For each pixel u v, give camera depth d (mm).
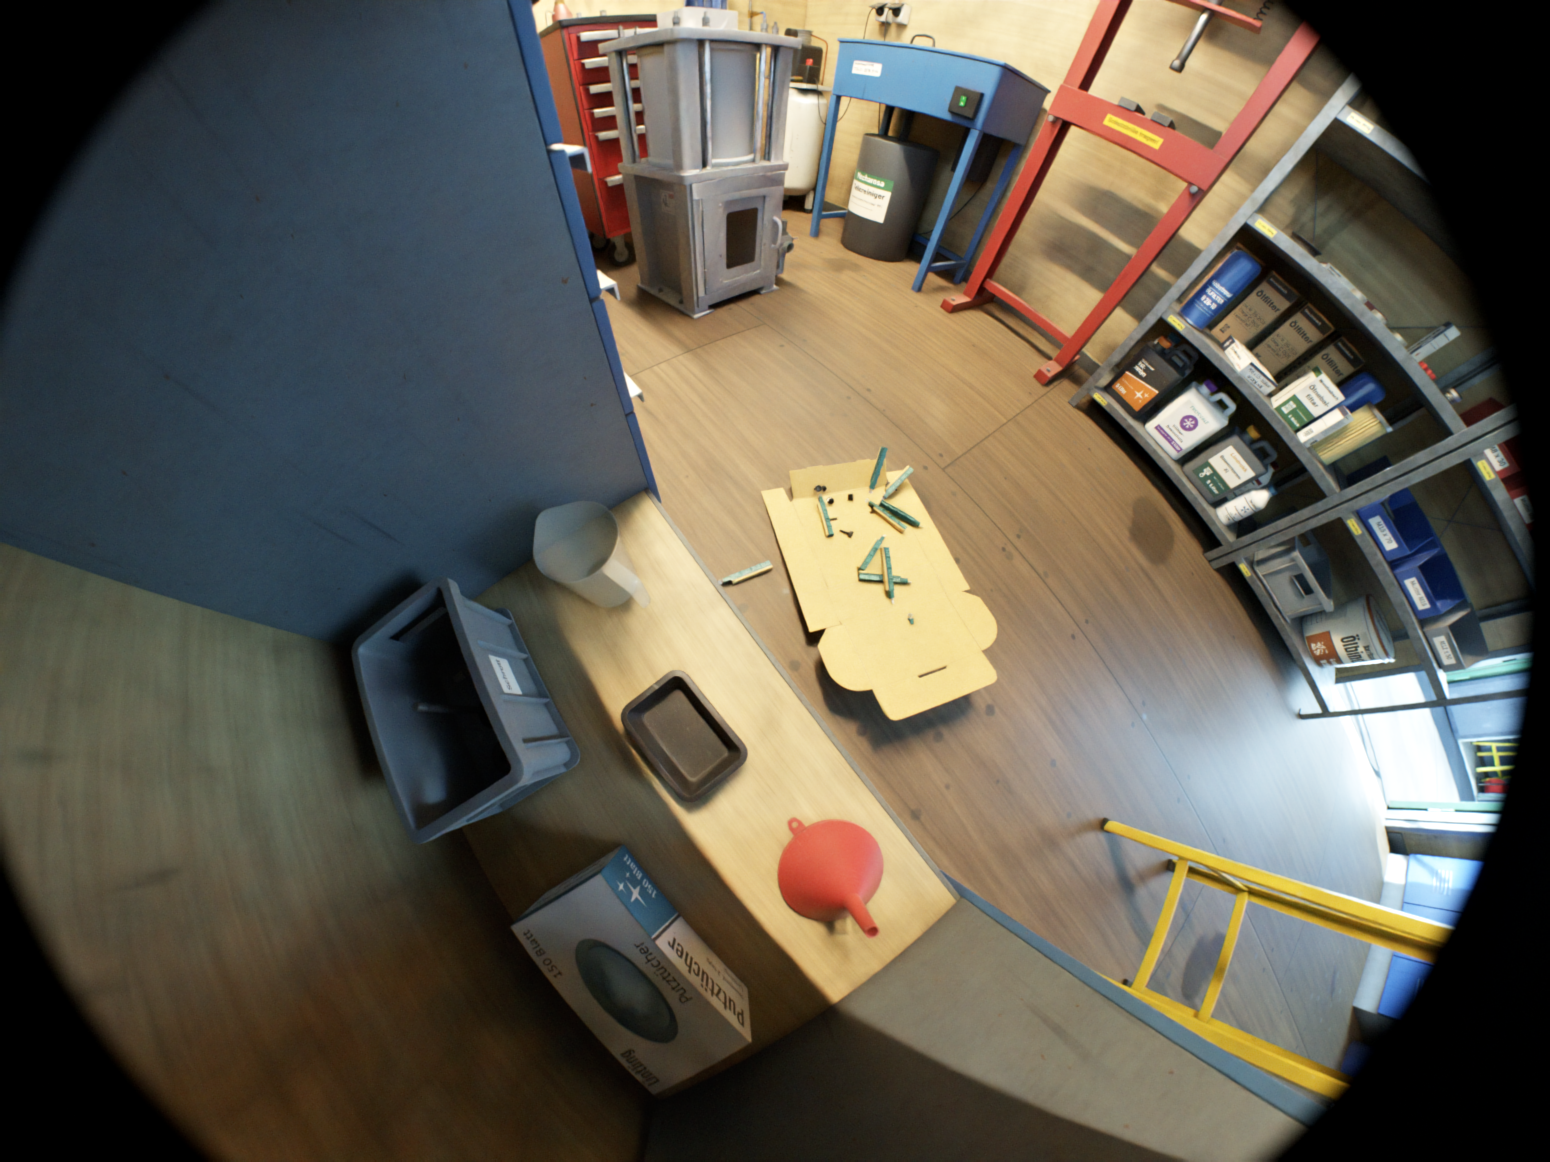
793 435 932
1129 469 982
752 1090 252
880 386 1027
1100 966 431
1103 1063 107
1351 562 495
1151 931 443
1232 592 805
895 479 840
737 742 463
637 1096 281
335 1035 115
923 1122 142
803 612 714
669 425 937
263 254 103
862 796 467
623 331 1114
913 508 840
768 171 783
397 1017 171
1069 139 646
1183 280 530
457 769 417
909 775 634
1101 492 925
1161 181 522
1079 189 751
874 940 384
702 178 713
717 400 976
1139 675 699
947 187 1138
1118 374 895
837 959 374
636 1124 238
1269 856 450
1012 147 813
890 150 948
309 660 354
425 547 412
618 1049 248
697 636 550
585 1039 319
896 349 1114
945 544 824
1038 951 245
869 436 942
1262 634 741
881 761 645
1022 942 268
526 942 295
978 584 787
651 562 593
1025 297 1234
